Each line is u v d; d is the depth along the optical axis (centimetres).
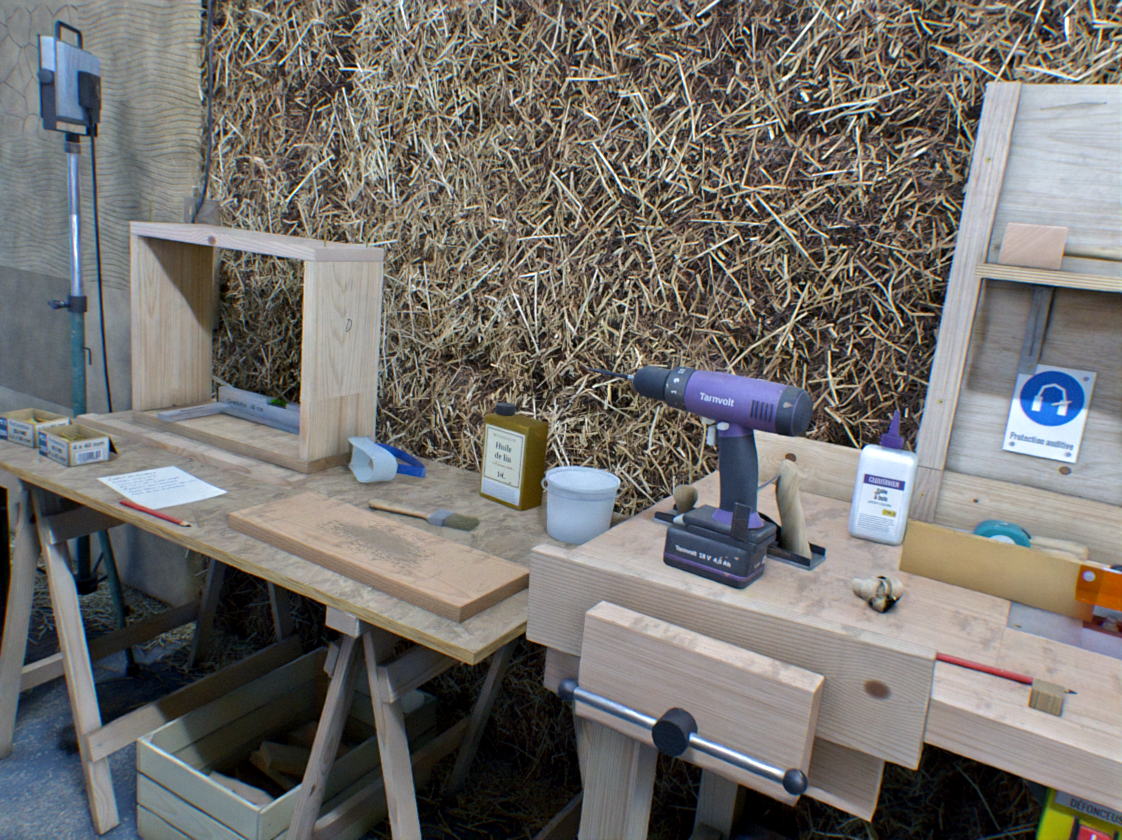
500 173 187.6
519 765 200.2
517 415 174.7
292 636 222.5
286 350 224.7
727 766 93.2
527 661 199.3
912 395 148.9
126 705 223.5
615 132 167.8
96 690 228.7
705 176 161.8
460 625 122.0
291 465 181.3
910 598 112.4
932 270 144.6
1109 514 130.8
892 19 144.0
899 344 147.4
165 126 231.1
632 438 176.3
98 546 276.2
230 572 246.0
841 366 151.8
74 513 176.4
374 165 202.3
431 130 192.6
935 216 142.0
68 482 162.4
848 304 151.5
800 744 88.6
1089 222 127.9
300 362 225.1
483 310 194.5
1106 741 83.4
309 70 211.5
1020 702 89.1
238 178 225.0
